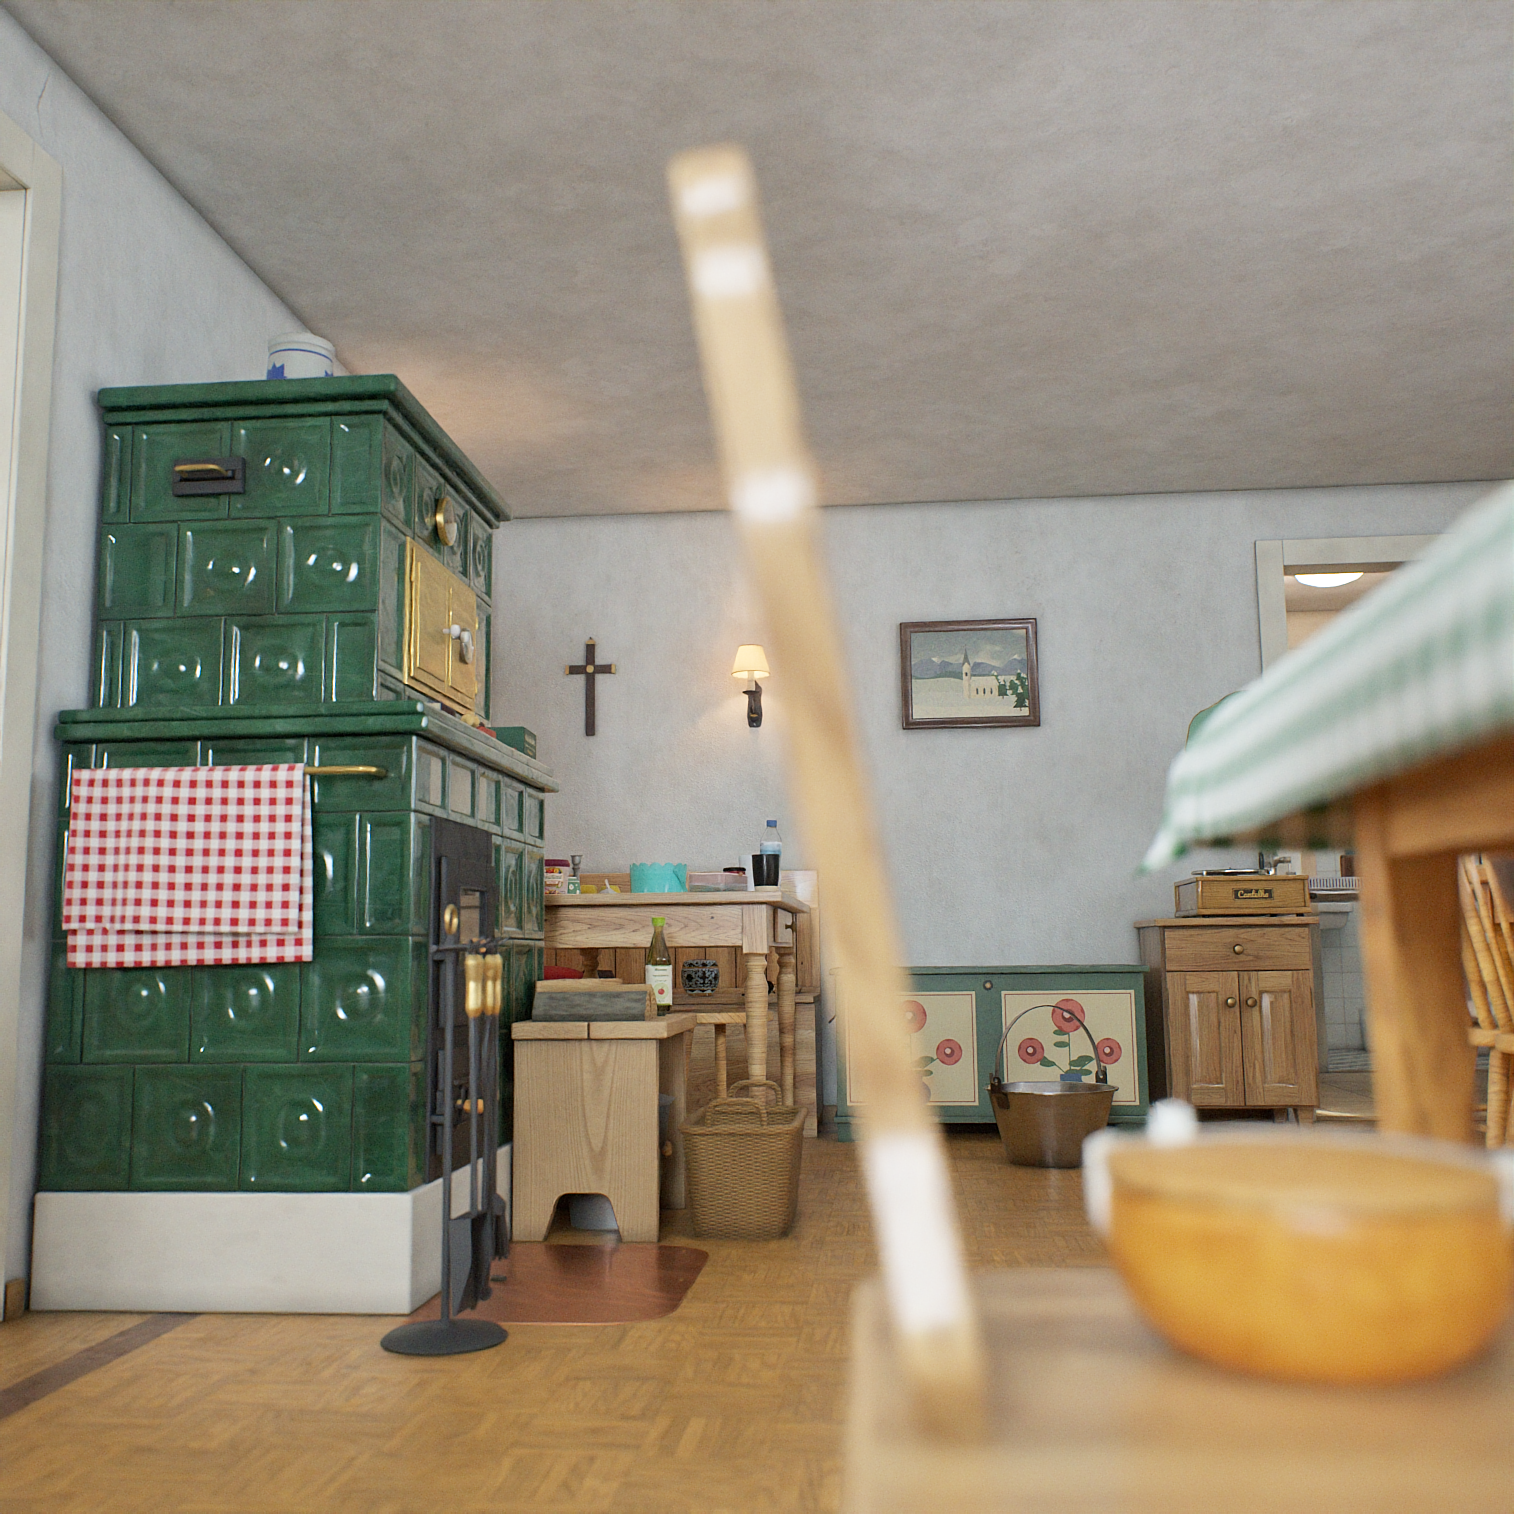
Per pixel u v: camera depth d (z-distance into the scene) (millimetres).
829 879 452
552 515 5724
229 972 2665
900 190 3312
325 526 2860
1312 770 658
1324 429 4874
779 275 3720
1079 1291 670
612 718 5627
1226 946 4868
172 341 3240
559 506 5611
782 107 2981
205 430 2908
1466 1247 506
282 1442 1880
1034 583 5543
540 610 5709
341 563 2850
